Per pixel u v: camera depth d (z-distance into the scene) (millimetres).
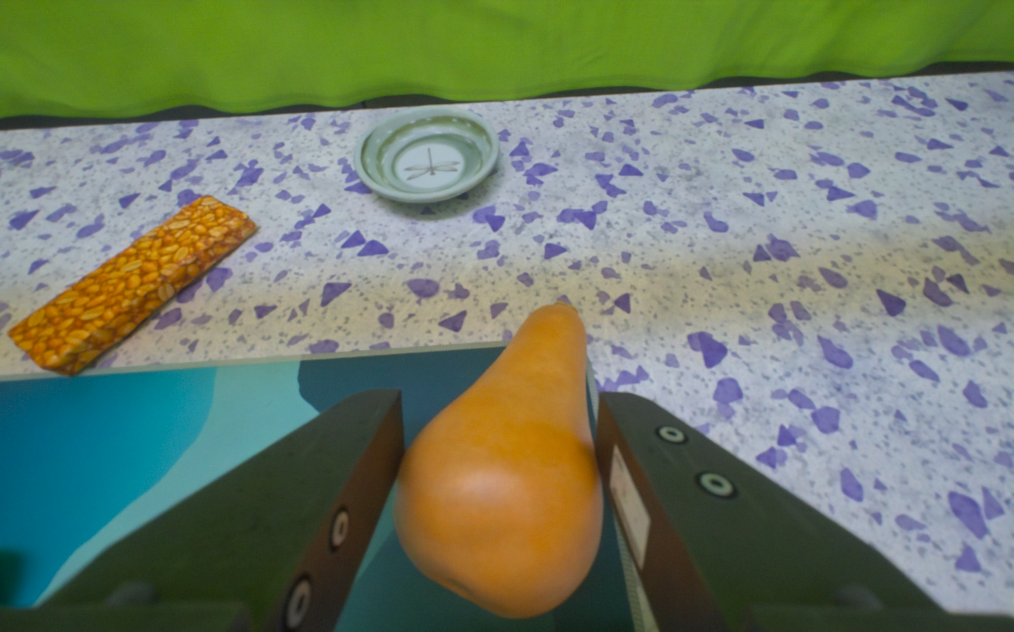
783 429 166
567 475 101
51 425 172
